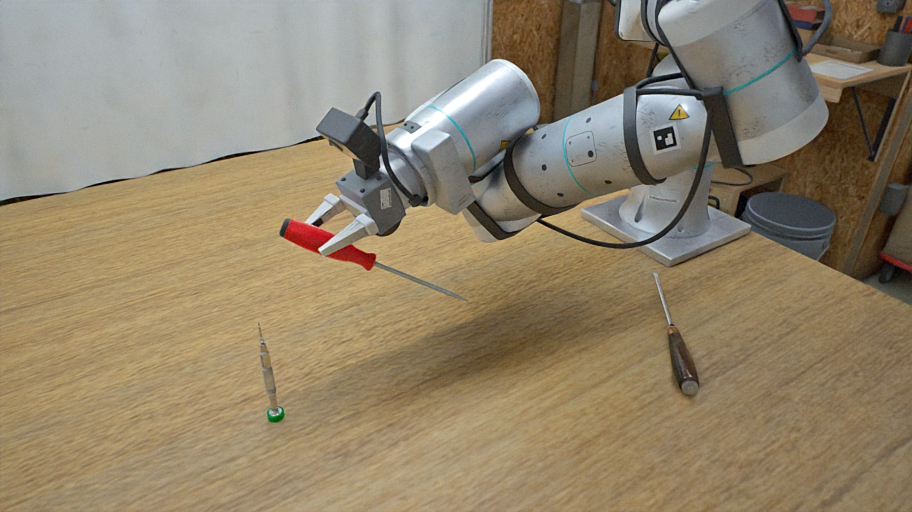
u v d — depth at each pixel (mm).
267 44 1349
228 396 790
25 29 1110
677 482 691
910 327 929
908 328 927
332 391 800
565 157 753
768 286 1013
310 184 1303
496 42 2652
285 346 872
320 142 1494
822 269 1058
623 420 766
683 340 869
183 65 1280
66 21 1146
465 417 766
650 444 735
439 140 713
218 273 1021
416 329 908
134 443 726
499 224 898
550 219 1191
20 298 957
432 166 719
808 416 777
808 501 673
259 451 718
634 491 680
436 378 823
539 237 1134
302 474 692
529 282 1013
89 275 1011
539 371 837
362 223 716
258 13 1312
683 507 664
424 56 1576
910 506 670
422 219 1184
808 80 612
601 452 724
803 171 2510
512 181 820
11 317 918
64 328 898
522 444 732
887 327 928
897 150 2293
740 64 595
